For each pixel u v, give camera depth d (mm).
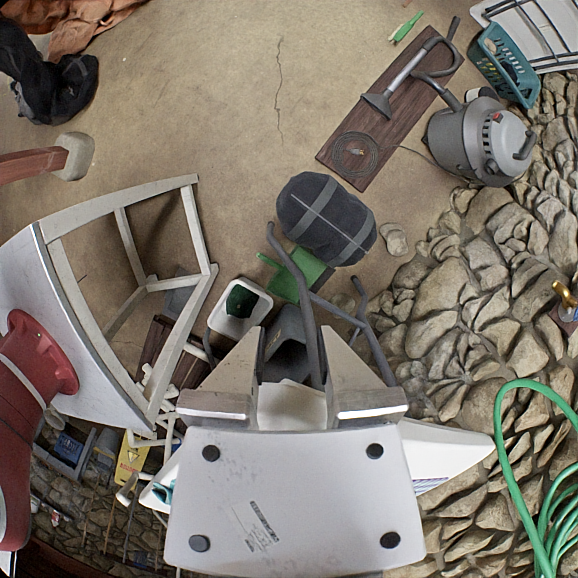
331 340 124
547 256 505
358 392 88
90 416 368
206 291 860
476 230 809
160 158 809
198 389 92
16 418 147
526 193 603
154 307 1143
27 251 187
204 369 1244
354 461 64
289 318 1032
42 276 207
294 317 1059
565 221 414
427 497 481
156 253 1007
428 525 419
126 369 1367
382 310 1131
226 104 734
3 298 214
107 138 719
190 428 72
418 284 979
